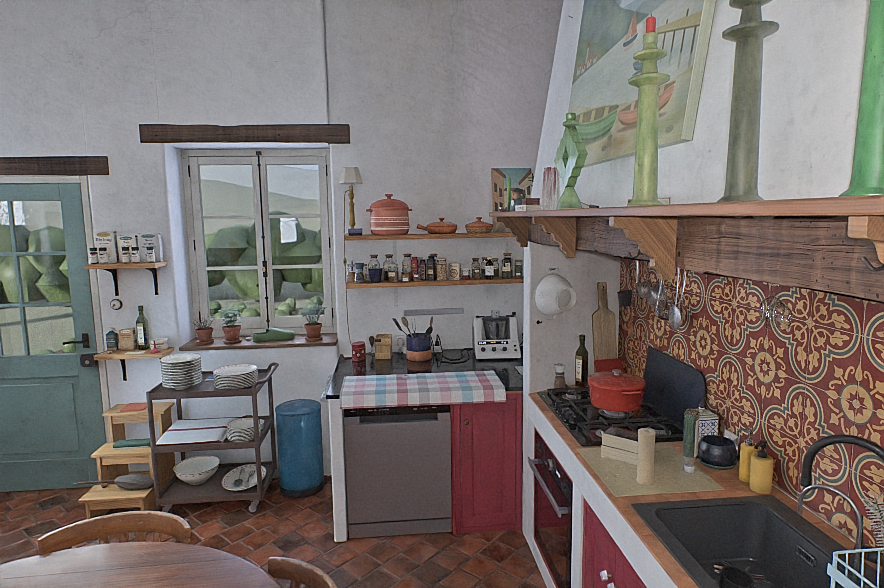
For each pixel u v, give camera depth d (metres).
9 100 3.499
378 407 3.107
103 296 3.709
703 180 1.347
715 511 1.850
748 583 1.648
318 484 3.767
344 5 3.674
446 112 3.857
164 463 3.694
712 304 2.330
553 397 2.948
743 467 1.999
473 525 3.260
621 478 2.044
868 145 0.748
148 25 3.518
